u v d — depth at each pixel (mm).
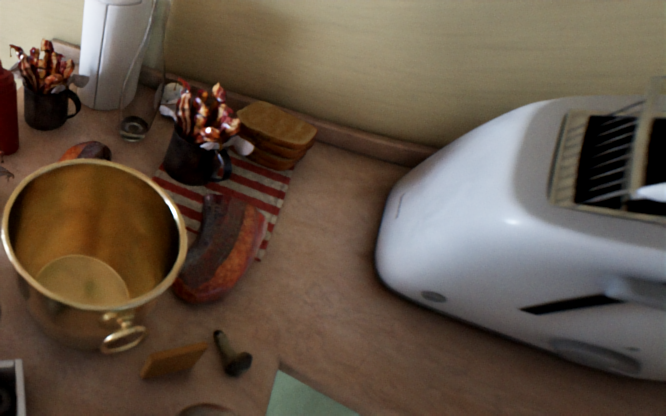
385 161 805
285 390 1076
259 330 627
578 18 644
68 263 709
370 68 740
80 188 625
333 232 720
